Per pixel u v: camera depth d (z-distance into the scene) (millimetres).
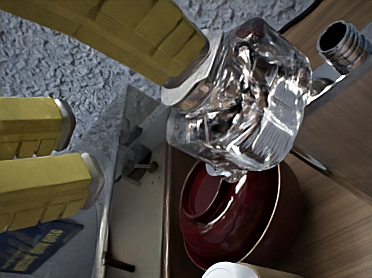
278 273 251
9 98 141
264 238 283
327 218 316
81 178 131
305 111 190
